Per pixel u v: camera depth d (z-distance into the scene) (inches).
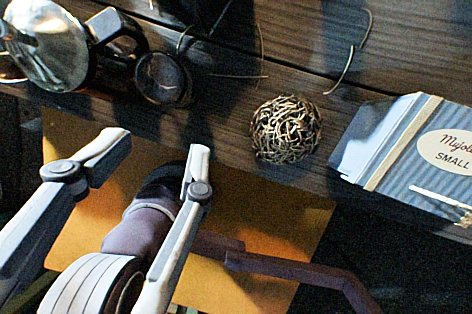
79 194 2.91
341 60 7.73
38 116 44.14
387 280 45.28
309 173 9.11
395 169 6.23
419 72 7.58
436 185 6.23
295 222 16.24
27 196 50.65
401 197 6.45
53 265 20.77
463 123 5.70
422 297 45.35
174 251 2.12
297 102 7.56
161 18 8.06
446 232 9.14
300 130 7.21
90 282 6.26
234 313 19.81
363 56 7.62
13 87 9.64
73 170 2.68
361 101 8.04
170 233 2.29
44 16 4.76
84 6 8.29
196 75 8.49
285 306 18.79
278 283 18.16
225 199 16.41
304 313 50.81
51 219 2.25
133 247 8.23
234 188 16.03
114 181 17.19
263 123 7.91
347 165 7.31
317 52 7.74
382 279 45.36
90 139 16.32
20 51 4.86
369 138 6.77
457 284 43.48
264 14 7.60
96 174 3.05
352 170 6.94
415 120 5.78
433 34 7.25
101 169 3.16
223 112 8.79
